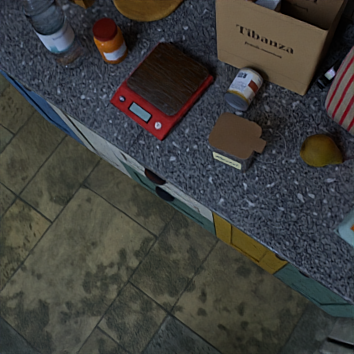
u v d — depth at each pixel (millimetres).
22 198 2070
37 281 1937
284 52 964
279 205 1011
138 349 1800
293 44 922
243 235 1398
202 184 1048
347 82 884
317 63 983
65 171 2085
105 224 1981
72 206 2026
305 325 1754
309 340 1735
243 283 1832
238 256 1868
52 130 2161
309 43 891
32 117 2197
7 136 2181
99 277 1910
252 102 1098
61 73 1191
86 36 1219
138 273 1896
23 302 1915
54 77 1190
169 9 1193
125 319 1843
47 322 1877
